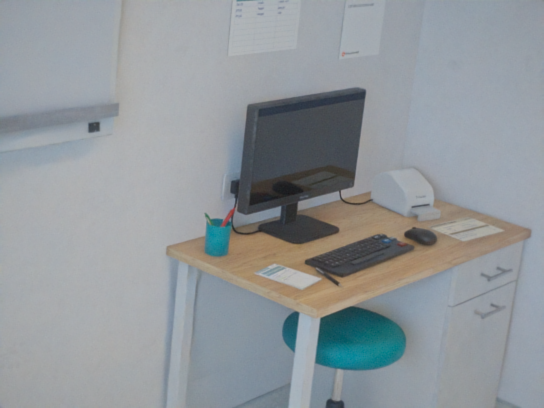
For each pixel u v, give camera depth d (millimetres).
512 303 3913
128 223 3218
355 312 3513
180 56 3191
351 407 3933
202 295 3461
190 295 3381
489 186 3958
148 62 3108
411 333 3720
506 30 3821
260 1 3367
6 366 3027
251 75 3433
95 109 2871
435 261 3455
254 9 3357
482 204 3988
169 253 3351
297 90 3614
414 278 3352
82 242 3107
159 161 3242
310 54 3613
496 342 3903
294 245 3465
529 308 3936
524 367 3987
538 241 3872
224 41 3306
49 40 2743
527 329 3955
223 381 3738
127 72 3061
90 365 3260
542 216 3848
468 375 3815
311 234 3536
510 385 4035
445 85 4005
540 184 3833
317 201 3853
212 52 3282
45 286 3052
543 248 3865
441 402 3725
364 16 3760
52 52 2759
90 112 2862
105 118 2944
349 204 3896
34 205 2948
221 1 3253
